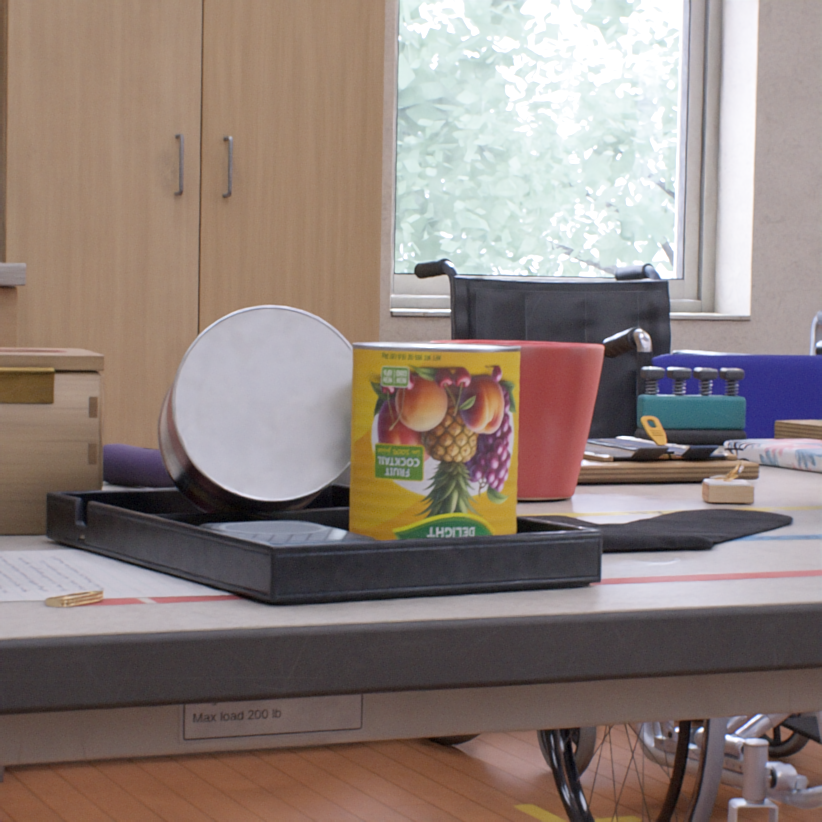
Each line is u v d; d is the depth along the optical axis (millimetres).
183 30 4073
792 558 1150
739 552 1171
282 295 4175
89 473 1190
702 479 1567
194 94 4088
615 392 4608
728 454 1602
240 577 967
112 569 1053
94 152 4023
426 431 1005
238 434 1077
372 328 4248
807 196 5160
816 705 1166
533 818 3787
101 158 4028
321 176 4191
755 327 5127
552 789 4006
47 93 3984
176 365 4105
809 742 4462
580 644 950
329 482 1081
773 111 5112
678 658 968
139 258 4066
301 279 4188
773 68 5106
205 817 3751
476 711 1091
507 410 1022
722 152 5223
